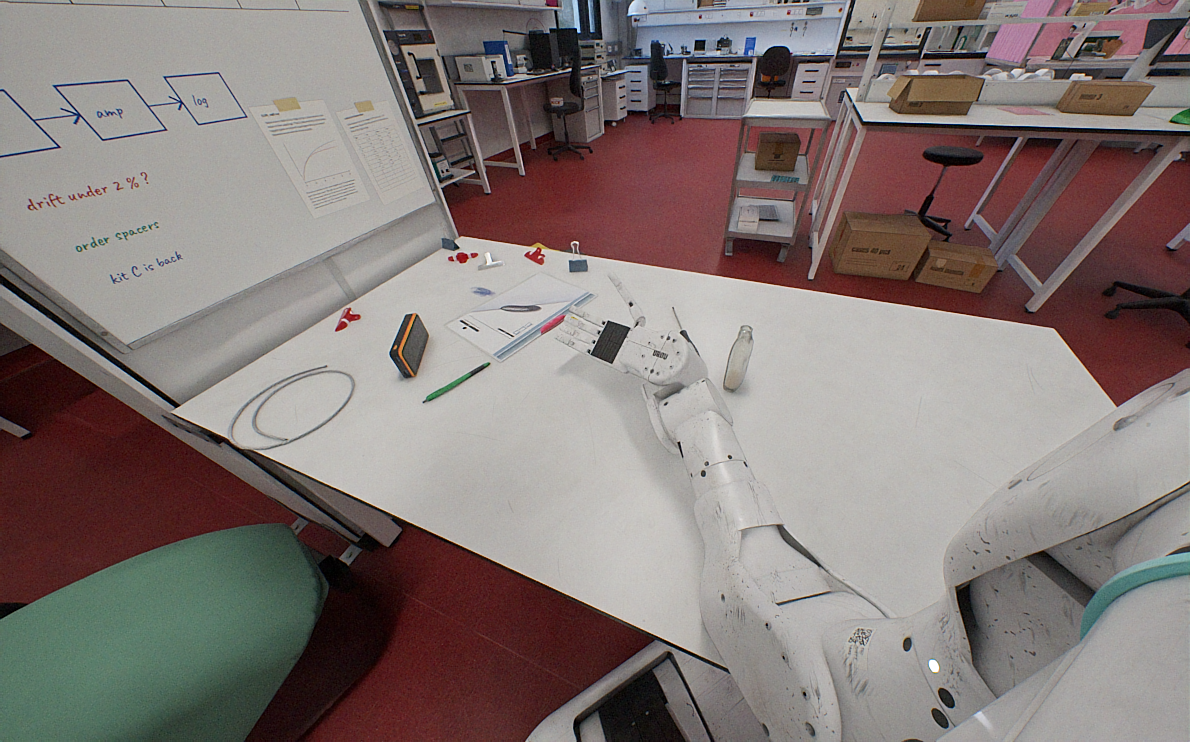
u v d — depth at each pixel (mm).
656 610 411
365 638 904
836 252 2424
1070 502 129
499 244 1149
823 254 2599
